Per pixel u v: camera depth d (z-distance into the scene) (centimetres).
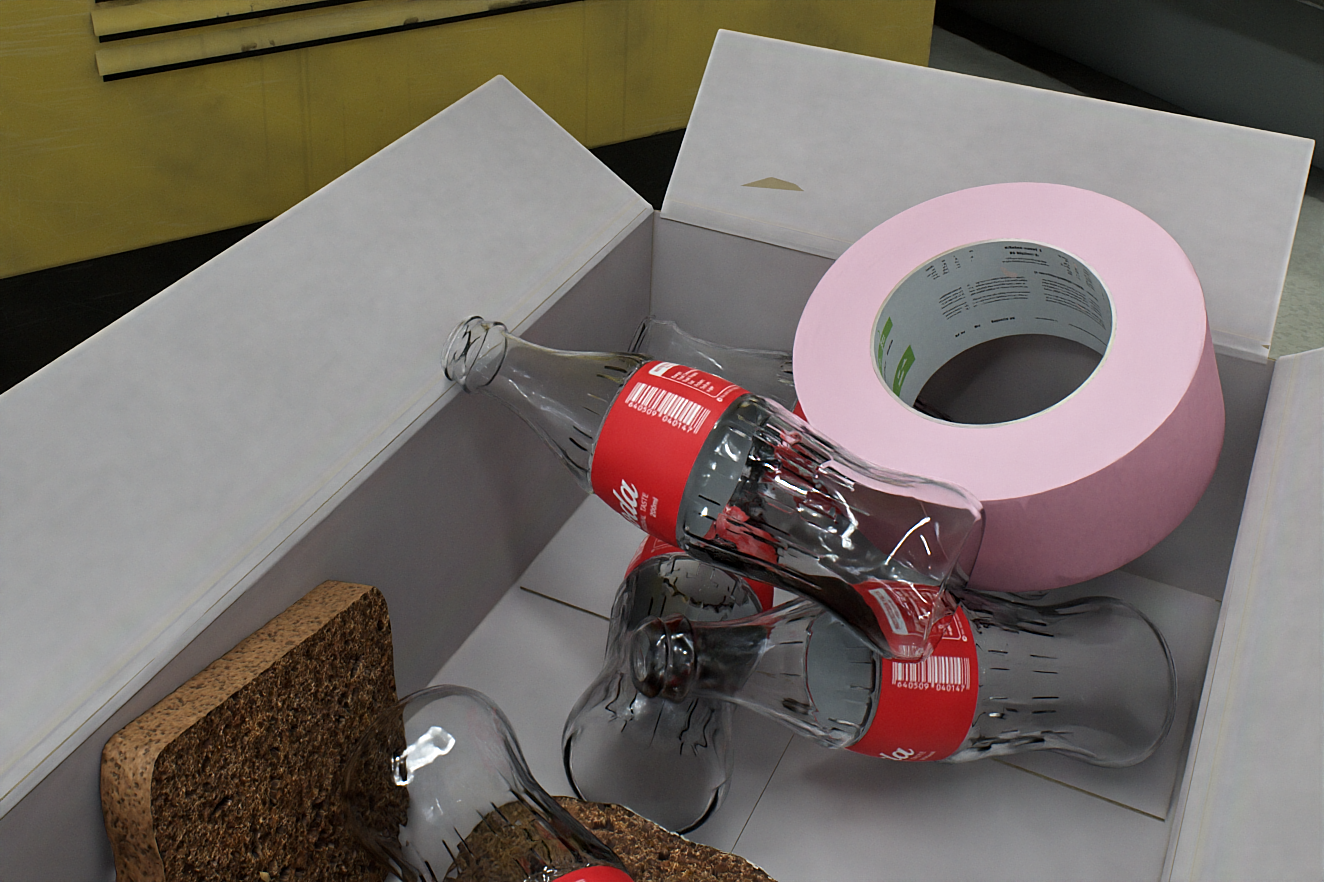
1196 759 38.4
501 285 57.3
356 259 54.6
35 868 37.9
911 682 46.8
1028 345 59.7
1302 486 47.2
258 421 47.7
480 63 70.8
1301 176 57.2
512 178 61.9
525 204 61.2
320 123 67.8
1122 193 59.1
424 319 54.2
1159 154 59.2
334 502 47.1
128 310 72.0
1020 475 47.5
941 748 47.7
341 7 66.4
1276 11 96.6
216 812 40.5
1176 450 48.1
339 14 66.4
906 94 63.3
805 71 65.0
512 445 57.4
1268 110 98.4
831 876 48.2
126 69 62.3
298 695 43.6
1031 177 60.4
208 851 40.2
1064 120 60.8
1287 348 77.0
